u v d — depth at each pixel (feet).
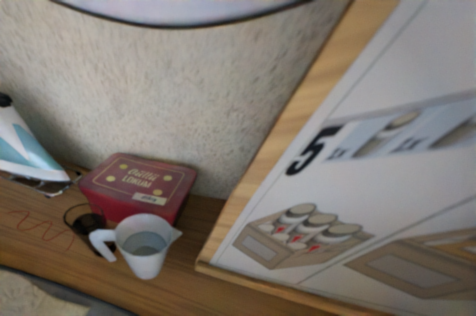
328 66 0.346
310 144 0.384
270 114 0.679
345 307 0.530
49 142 1.205
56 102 0.967
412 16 0.322
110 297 0.603
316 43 0.585
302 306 0.584
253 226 0.497
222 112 0.706
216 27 0.605
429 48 0.329
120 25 0.681
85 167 1.234
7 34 0.877
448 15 0.320
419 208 0.409
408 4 0.320
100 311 0.547
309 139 0.381
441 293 0.488
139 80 0.738
